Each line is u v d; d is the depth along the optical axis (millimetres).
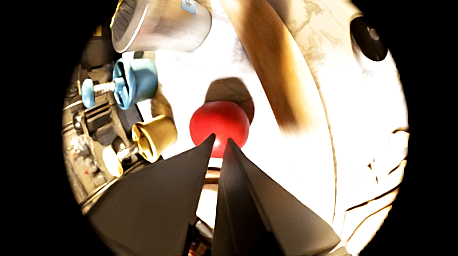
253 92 141
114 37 63
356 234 121
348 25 72
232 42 126
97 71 1119
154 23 65
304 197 122
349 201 141
